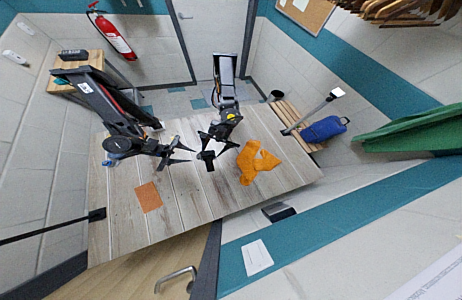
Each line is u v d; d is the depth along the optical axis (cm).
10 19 91.4
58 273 63.9
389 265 20.7
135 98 167.4
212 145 71.6
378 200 41.7
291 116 149.1
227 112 33.1
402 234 25.9
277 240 35.7
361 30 78.6
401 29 65.1
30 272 58.8
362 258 23.2
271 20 140.3
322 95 118.5
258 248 33.5
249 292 22.9
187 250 62.7
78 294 51.9
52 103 96.2
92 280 59.8
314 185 82.9
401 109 75.6
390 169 70.9
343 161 124.1
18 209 62.5
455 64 55.9
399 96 74.4
